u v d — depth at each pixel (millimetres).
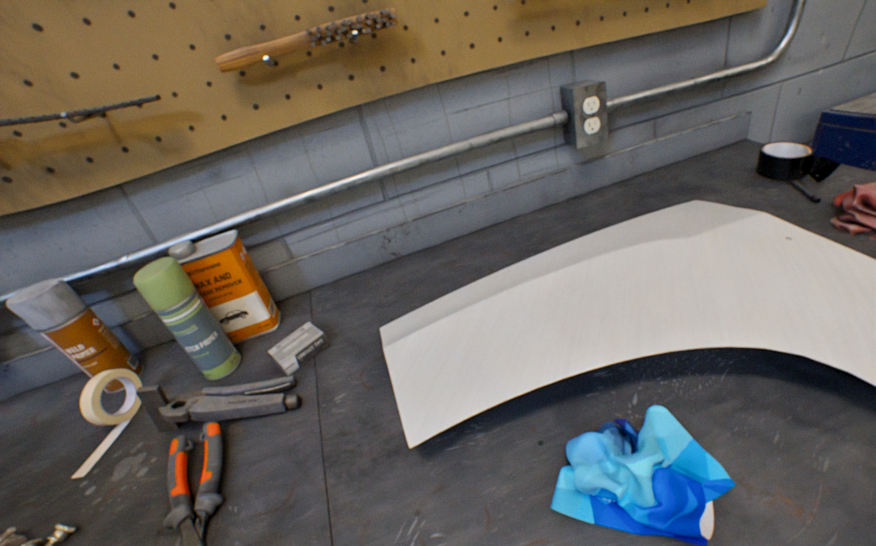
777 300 449
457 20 628
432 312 622
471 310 576
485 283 646
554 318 508
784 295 454
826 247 516
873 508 326
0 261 591
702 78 827
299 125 650
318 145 675
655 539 337
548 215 842
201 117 571
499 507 389
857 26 940
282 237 729
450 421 418
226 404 523
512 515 380
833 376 425
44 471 529
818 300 441
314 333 630
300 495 435
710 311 446
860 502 330
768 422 399
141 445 533
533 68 733
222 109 577
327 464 463
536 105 770
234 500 441
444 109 718
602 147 864
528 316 527
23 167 527
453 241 829
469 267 744
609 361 421
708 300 464
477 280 707
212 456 467
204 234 646
